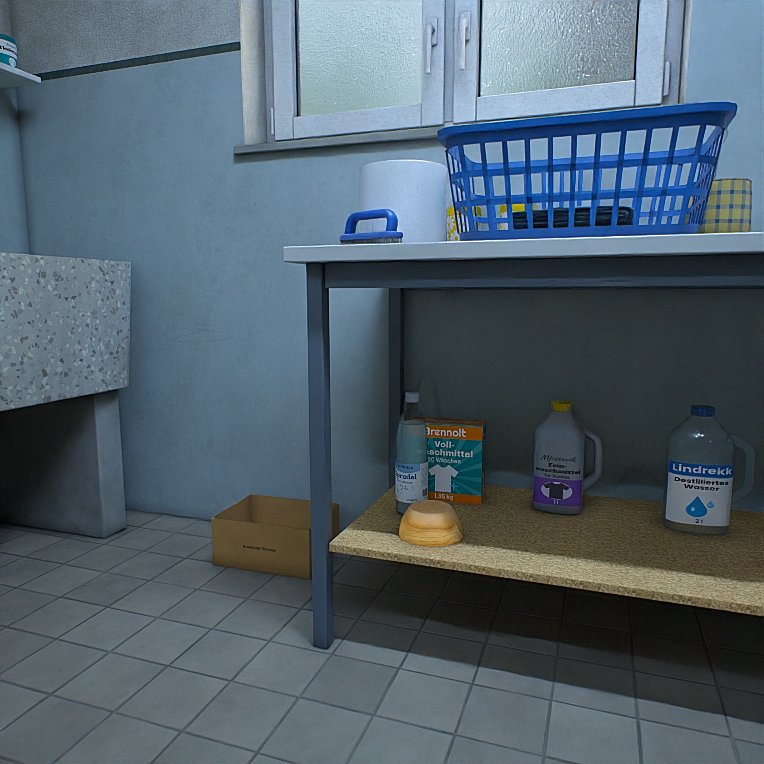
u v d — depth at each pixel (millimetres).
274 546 1668
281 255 1860
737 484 1528
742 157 1430
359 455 1864
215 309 1964
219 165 1889
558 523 1407
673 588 1094
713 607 1056
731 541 1303
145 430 2125
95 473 1898
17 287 1535
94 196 2062
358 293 1794
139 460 2152
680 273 1003
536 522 1414
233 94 1841
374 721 1100
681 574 1149
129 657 1298
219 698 1163
